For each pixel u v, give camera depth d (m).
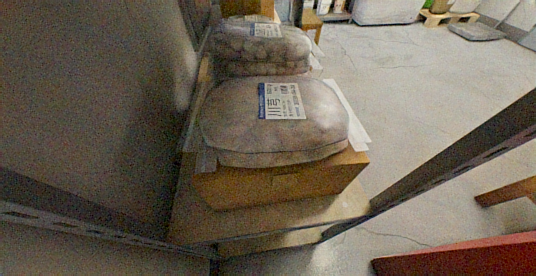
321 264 0.813
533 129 0.150
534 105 0.164
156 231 0.343
